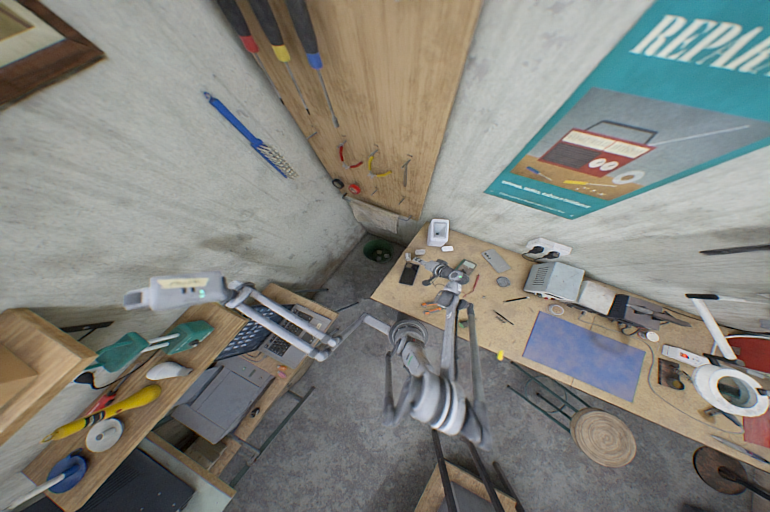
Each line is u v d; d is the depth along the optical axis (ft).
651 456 3.955
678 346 2.357
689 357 2.204
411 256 2.856
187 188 1.480
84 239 1.192
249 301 2.978
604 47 0.716
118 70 0.961
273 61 1.301
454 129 1.296
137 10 0.913
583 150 1.090
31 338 1.034
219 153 1.522
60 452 1.697
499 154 1.344
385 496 3.852
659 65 0.702
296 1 0.843
